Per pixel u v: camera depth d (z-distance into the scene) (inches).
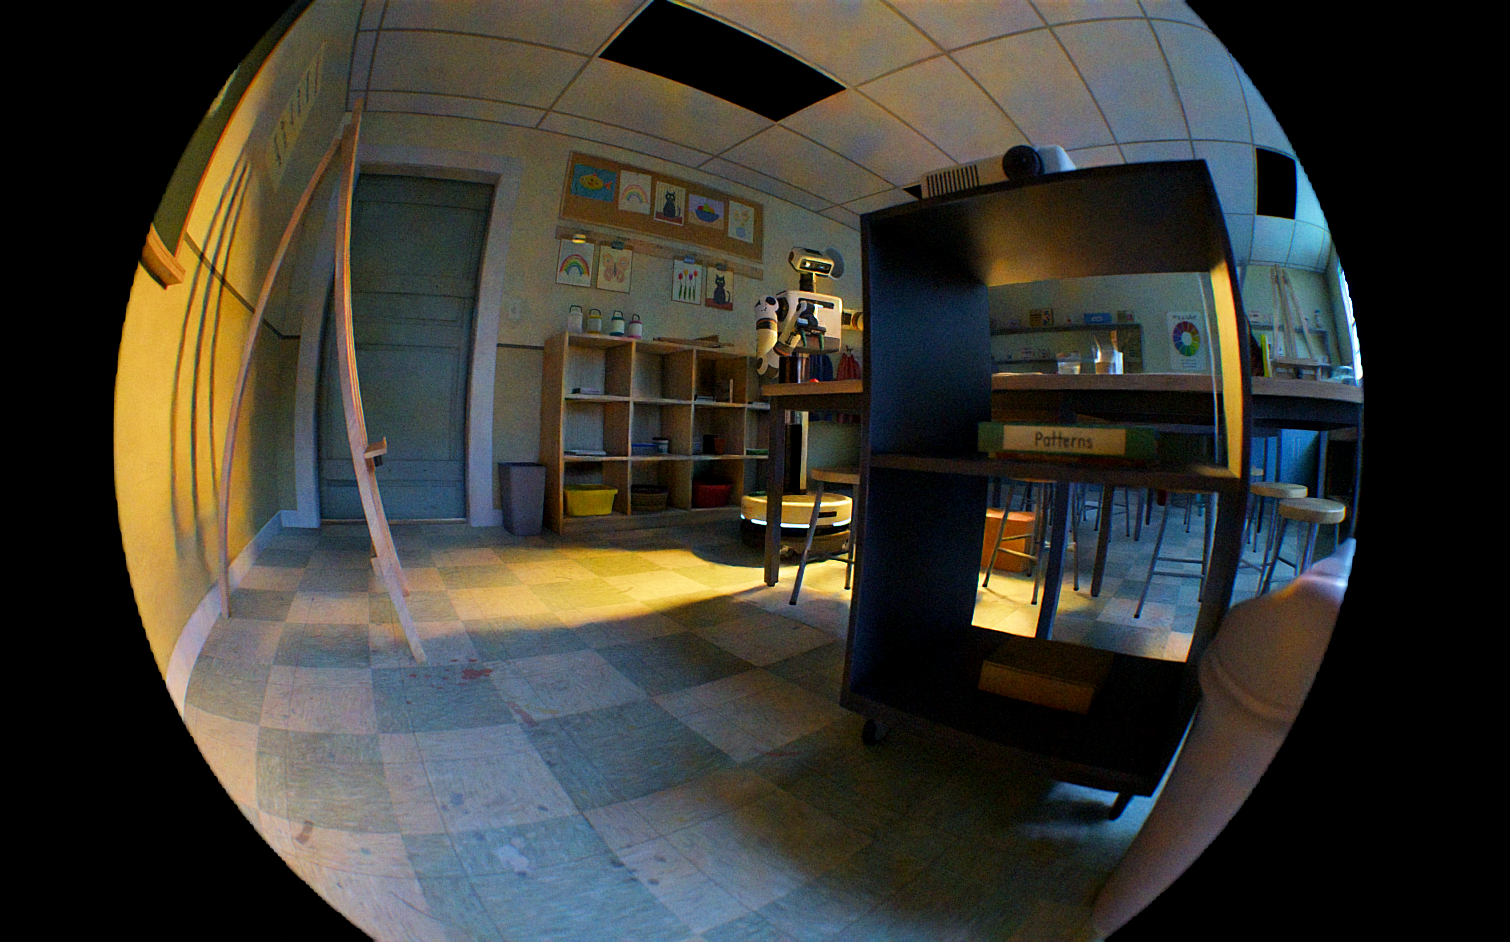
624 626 57.15
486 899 13.63
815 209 162.67
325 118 57.41
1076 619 53.47
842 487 176.52
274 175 41.25
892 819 23.58
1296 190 41.35
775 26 70.84
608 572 79.40
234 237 33.12
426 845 16.18
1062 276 36.27
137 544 10.99
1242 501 13.85
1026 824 19.89
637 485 126.28
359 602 49.37
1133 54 47.52
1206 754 8.32
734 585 76.26
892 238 33.41
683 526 121.68
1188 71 40.51
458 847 17.15
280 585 45.83
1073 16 46.12
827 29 70.41
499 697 36.42
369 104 73.31
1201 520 105.79
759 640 55.09
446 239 101.71
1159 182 16.97
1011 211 26.35
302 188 60.97
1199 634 20.30
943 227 30.96
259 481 59.15
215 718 13.87
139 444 13.78
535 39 69.16
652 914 15.52
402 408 98.54
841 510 93.58
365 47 52.04
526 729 32.34
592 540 101.26
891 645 35.01
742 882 18.63
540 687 39.68
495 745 29.15
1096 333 176.20
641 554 92.66
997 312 214.77
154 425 17.59
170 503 21.08
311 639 35.69
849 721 36.89
